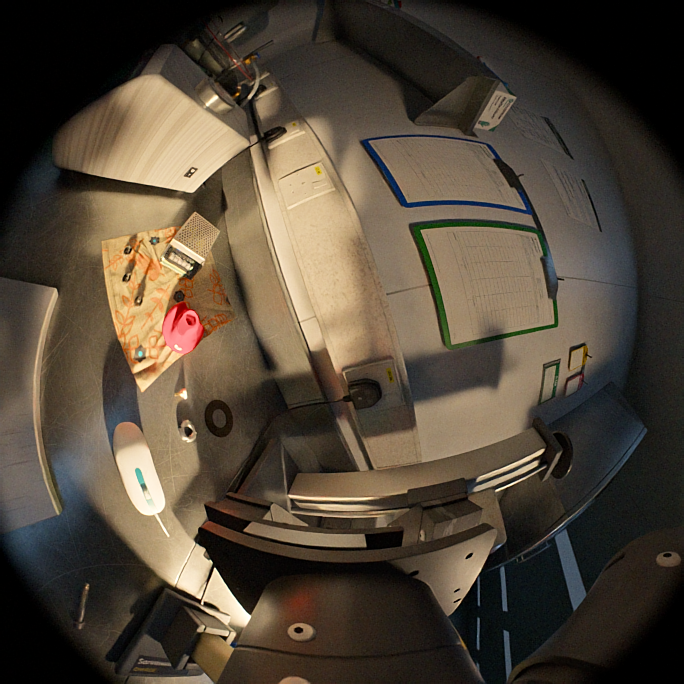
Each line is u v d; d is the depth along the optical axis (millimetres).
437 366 352
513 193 133
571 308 213
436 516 61
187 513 116
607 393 197
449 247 246
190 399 186
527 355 302
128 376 92
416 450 387
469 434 407
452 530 54
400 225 253
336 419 418
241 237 261
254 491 221
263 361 359
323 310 295
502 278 244
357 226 230
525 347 297
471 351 328
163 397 143
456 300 284
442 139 102
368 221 258
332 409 428
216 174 148
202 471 171
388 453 401
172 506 101
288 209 221
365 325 296
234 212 232
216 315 249
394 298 314
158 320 138
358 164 193
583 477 133
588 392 273
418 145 132
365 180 214
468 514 55
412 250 271
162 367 146
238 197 213
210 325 236
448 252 250
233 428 251
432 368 355
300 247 254
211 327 238
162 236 103
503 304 265
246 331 322
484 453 235
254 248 272
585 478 125
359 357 320
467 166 136
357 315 291
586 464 148
